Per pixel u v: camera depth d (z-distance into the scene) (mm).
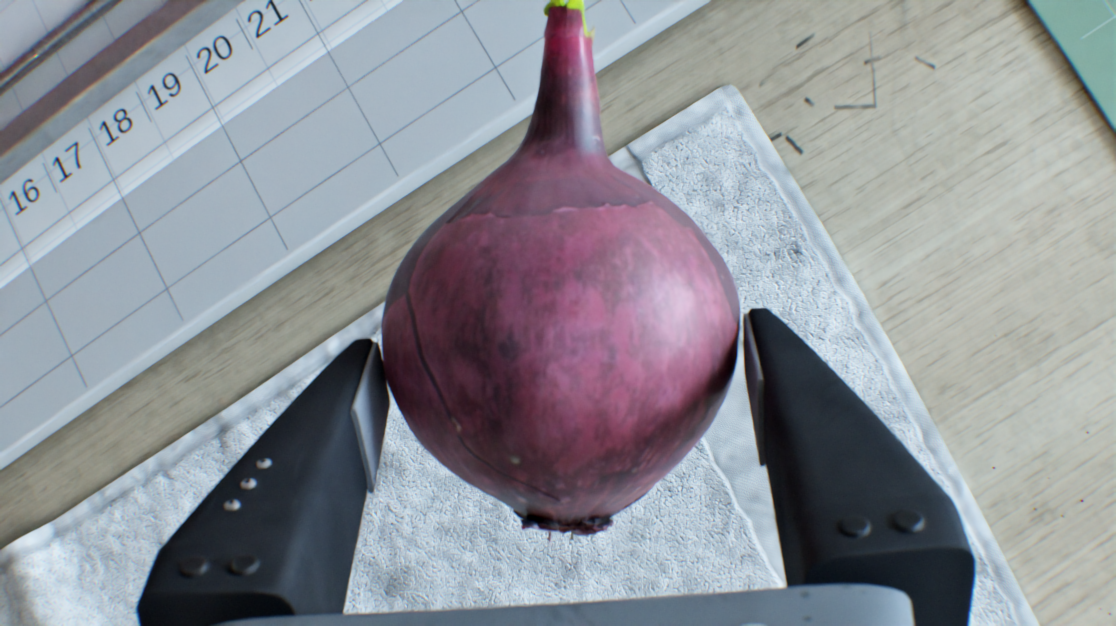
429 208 486
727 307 246
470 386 236
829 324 450
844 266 449
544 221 238
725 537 454
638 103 470
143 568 504
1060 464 432
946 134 446
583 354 229
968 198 443
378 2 471
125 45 468
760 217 457
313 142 474
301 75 476
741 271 457
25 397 497
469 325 234
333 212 471
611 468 241
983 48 444
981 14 444
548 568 468
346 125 472
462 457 245
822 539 184
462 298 236
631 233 238
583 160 253
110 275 491
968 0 446
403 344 247
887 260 448
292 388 493
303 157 475
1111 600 425
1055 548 431
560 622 172
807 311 452
